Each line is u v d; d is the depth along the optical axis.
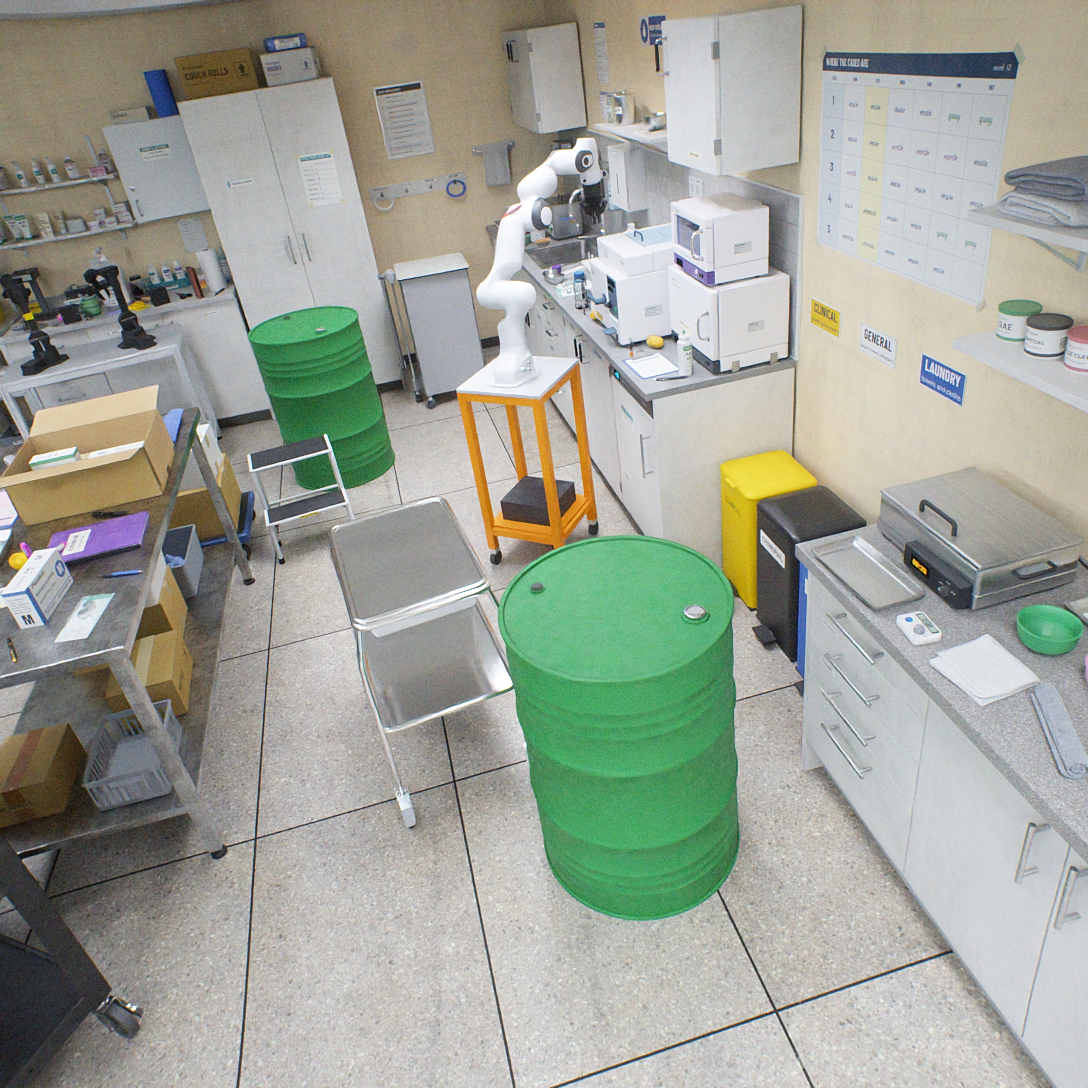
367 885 2.502
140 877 2.629
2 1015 2.118
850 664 2.156
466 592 2.403
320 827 2.709
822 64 2.597
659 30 3.735
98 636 2.224
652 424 3.226
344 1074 2.053
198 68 4.752
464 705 2.555
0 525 2.859
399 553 2.625
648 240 3.526
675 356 3.398
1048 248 1.788
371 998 2.206
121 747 2.795
